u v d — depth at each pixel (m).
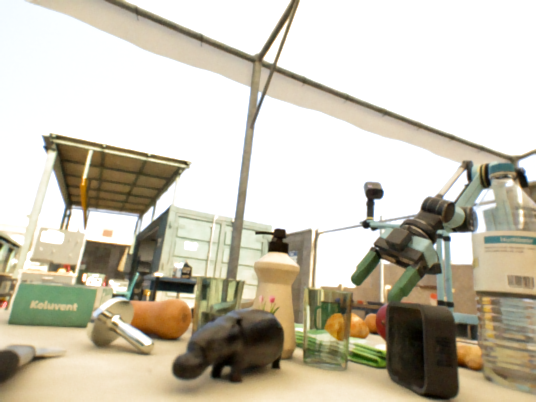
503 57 2.428
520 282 0.494
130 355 0.394
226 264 7.724
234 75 2.470
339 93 2.773
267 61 2.527
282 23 2.211
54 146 6.665
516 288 0.494
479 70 2.538
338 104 2.837
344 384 0.362
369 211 1.341
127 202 11.685
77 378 0.291
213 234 7.694
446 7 2.132
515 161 3.622
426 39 2.325
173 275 4.290
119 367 0.337
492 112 2.994
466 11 2.140
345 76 2.674
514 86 2.691
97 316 0.415
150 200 11.704
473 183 0.888
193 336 0.296
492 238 0.525
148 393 0.266
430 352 0.354
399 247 0.649
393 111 3.035
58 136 6.762
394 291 0.615
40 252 6.129
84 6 2.109
